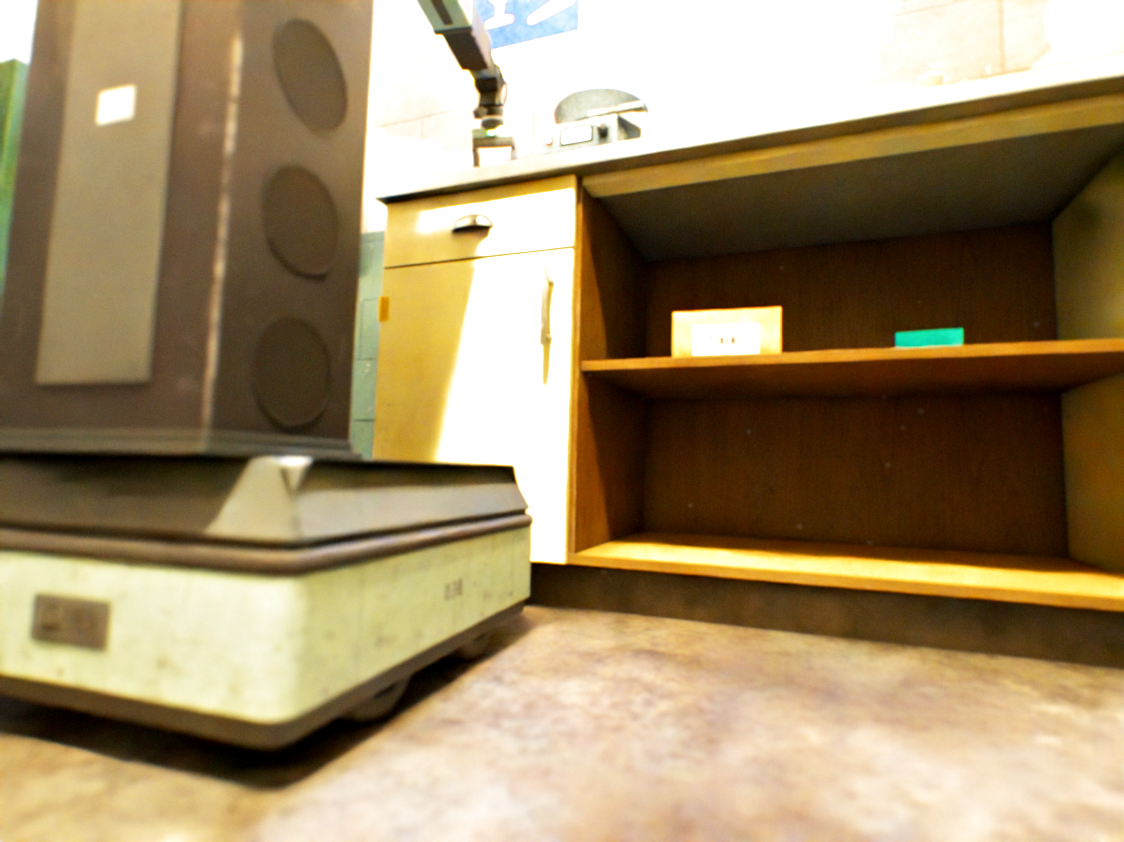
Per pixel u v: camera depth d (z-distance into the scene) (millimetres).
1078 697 774
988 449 1391
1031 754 609
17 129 959
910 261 1487
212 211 563
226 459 585
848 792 526
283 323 626
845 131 1049
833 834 464
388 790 510
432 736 614
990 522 1376
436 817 473
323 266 684
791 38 1652
